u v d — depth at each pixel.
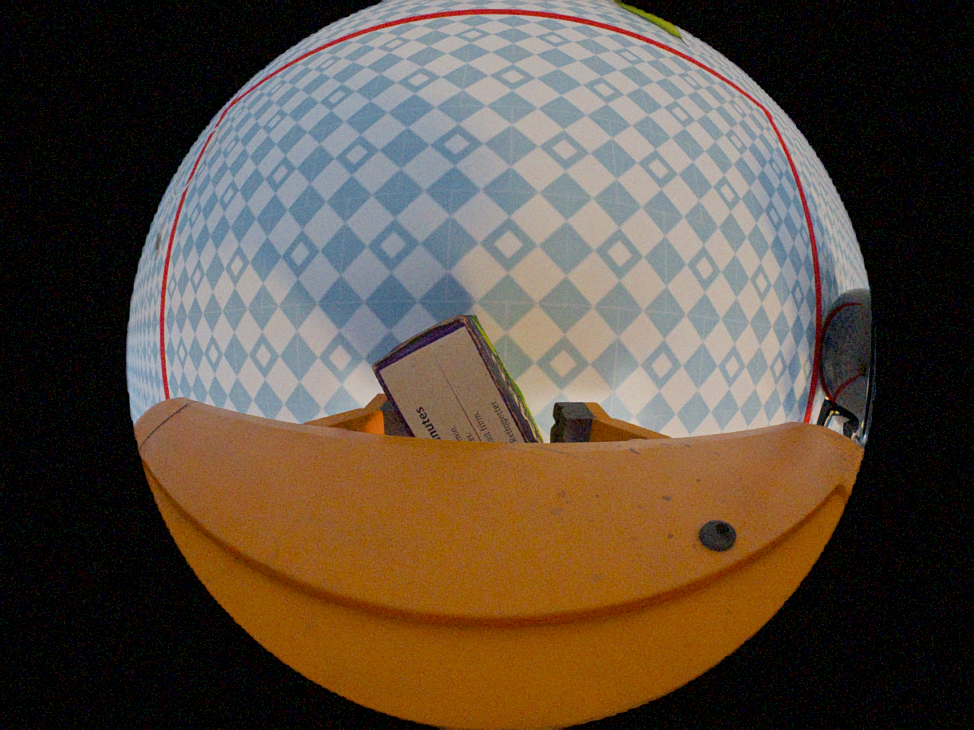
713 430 0.158
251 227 0.131
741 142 0.131
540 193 0.137
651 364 0.150
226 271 0.133
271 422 0.052
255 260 0.134
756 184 0.136
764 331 0.151
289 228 0.133
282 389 0.145
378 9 0.094
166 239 0.120
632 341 0.148
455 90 0.125
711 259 0.143
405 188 0.134
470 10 0.108
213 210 0.125
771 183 0.136
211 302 0.135
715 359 0.151
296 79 0.111
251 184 0.126
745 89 0.117
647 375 0.151
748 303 0.148
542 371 0.148
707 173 0.136
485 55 0.121
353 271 0.138
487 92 0.126
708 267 0.144
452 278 0.141
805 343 0.154
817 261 0.145
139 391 0.137
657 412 0.154
